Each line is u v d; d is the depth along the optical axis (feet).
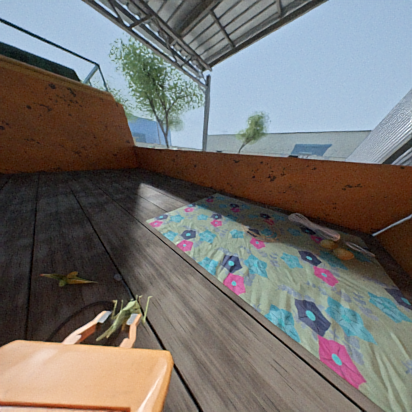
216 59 9.259
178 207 2.729
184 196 3.417
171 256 1.459
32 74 3.778
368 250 1.828
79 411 0.299
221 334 0.861
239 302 1.056
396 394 0.685
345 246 1.861
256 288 1.177
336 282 1.300
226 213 2.623
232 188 3.790
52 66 4.460
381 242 2.029
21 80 3.570
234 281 1.226
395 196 1.862
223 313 0.975
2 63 3.394
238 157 3.146
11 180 3.594
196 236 1.835
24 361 0.366
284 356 0.787
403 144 6.062
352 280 1.337
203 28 7.204
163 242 1.714
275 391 0.667
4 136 3.814
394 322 1.003
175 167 5.159
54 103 4.171
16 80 3.518
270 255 1.590
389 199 1.914
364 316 1.027
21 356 0.376
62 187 3.363
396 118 10.118
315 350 0.821
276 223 2.380
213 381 0.681
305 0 5.885
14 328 0.814
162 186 4.173
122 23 5.569
